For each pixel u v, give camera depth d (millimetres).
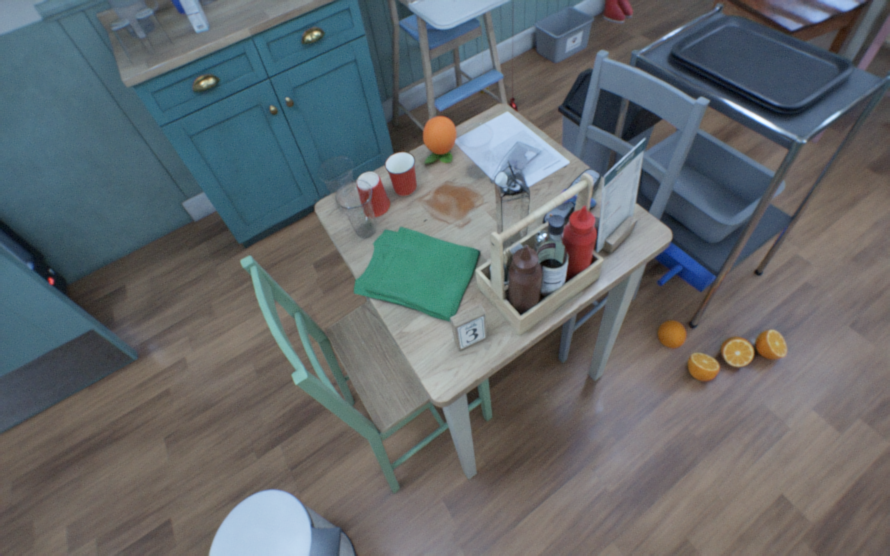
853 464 1421
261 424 1738
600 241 1046
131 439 1769
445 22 1777
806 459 1445
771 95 1208
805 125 1153
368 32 2363
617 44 2925
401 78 2636
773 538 1338
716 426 1534
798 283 1800
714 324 1745
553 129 2521
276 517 1124
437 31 2135
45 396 1846
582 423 1594
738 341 1598
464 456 1330
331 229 1227
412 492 1533
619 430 1565
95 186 2090
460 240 1149
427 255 1121
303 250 2230
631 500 1439
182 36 1666
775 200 2050
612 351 1733
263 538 1098
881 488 1376
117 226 2253
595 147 1830
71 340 1752
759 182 1592
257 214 2155
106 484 1678
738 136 2312
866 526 1327
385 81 2591
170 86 1637
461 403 1053
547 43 2846
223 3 1793
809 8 2101
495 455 1568
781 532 1344
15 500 1686
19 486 1715
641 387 1641
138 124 2035
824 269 1821
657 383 1642
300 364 900
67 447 1783
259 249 2271
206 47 1608
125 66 1584
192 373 1906
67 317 1687
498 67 2289
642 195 1760
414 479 1556
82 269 2286
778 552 1317
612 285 1036
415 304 1036
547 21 2900
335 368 1511
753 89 1206
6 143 1818
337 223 1238
